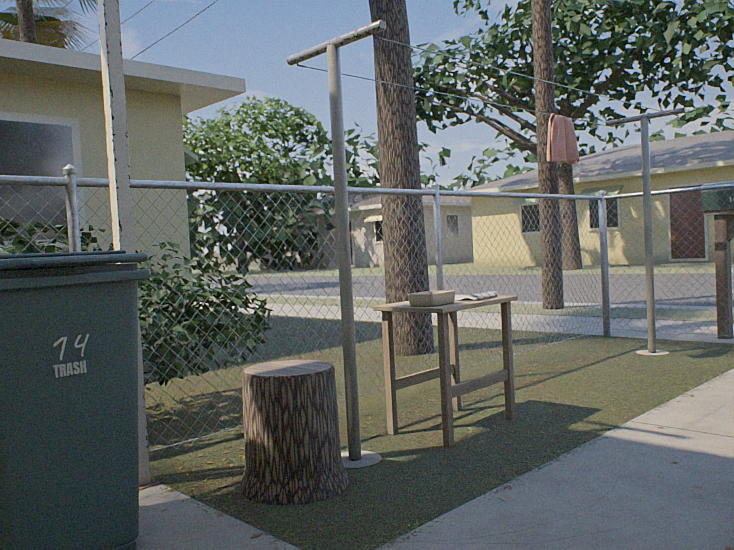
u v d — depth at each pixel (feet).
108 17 8.027
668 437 9.151
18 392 5.673
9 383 5.619
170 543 6.595
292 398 7.490
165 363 11.086
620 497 7.157
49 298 5.834
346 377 8.786
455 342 11.109
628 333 18.838
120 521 6.379
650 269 15.452
